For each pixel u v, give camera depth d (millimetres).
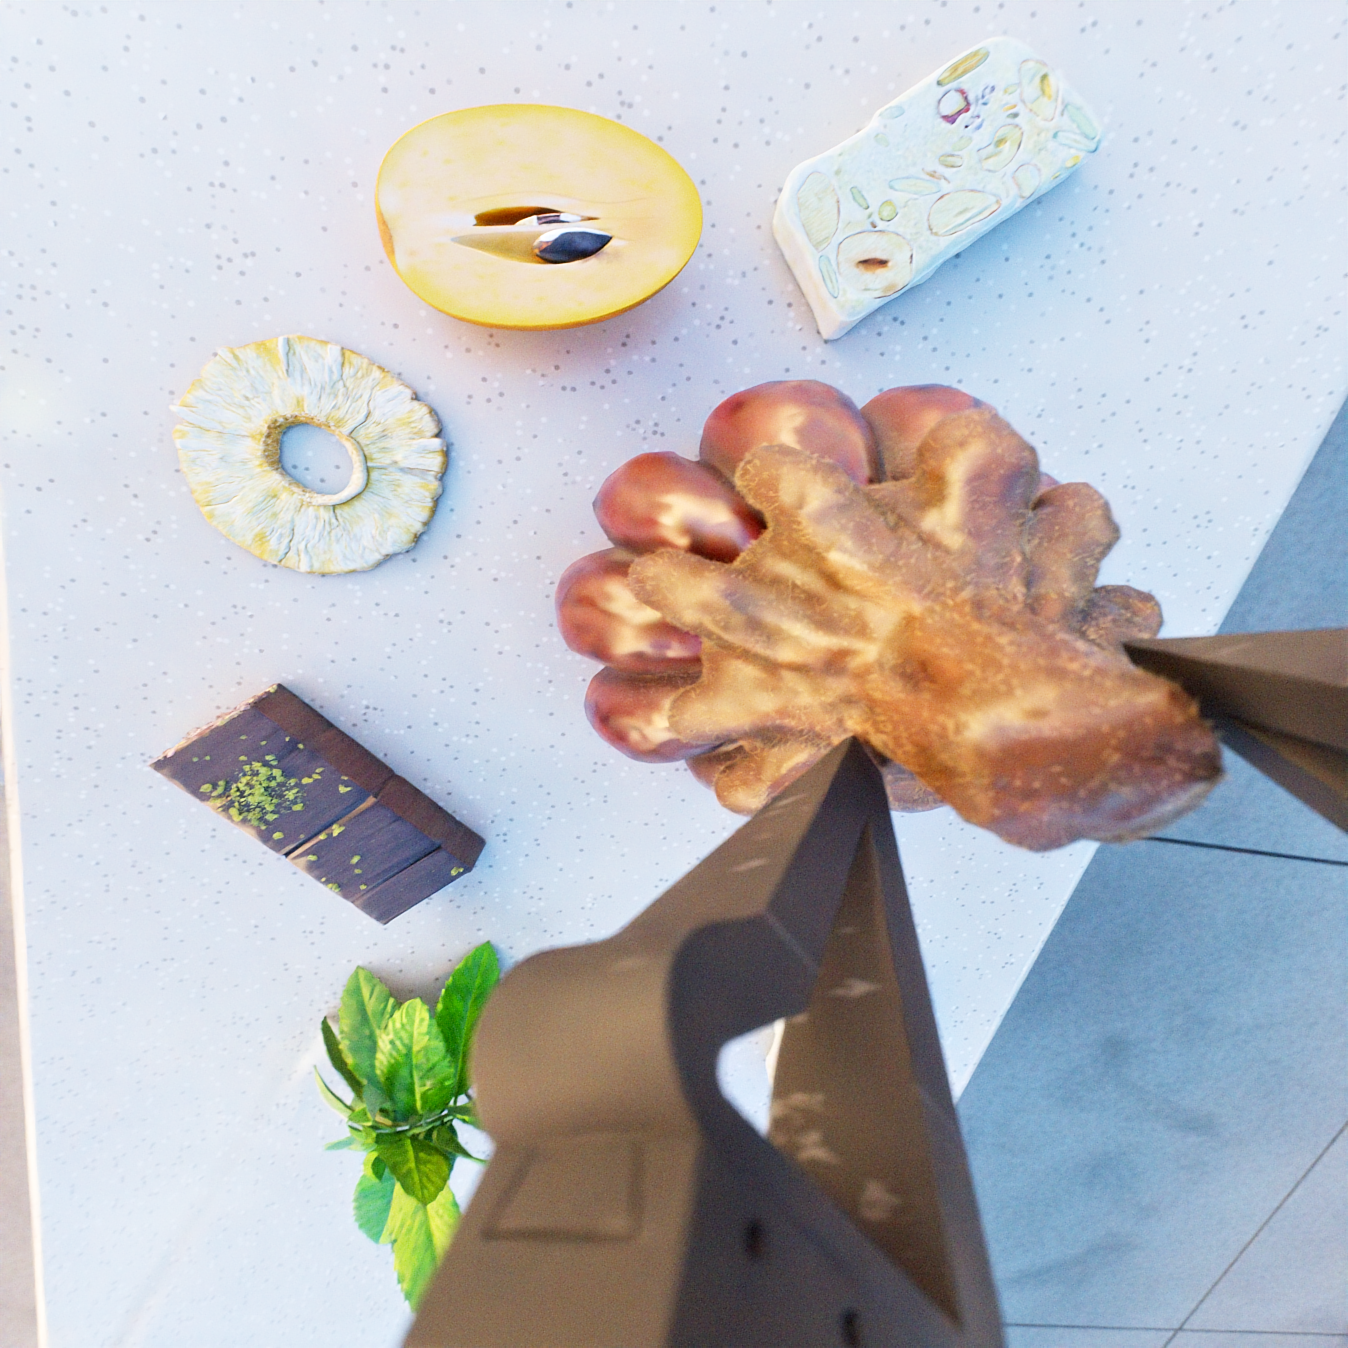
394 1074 224
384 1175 235
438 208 153
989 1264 57
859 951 77
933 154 166
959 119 164
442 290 158
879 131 164
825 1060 70
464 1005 254
